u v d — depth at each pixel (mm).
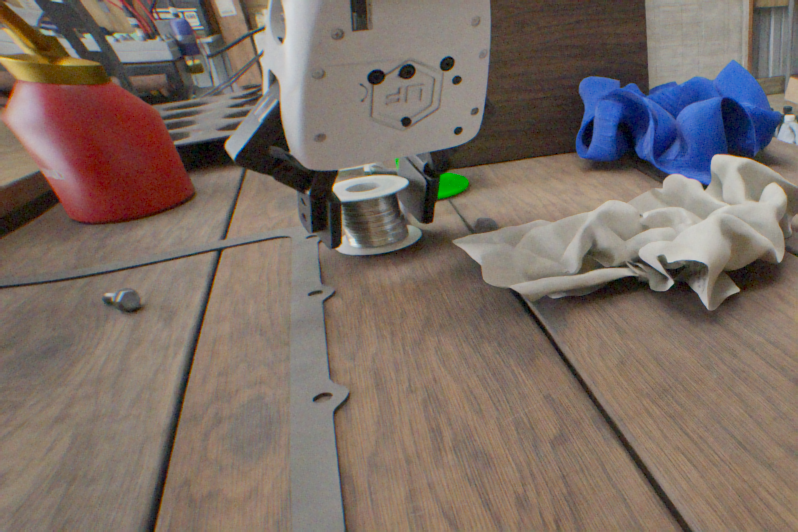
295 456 222
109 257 407
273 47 274
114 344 301
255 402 254
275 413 247
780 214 335
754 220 327
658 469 211
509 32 512
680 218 357
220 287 354
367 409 247
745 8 4800
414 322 308
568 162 553
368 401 252
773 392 246
